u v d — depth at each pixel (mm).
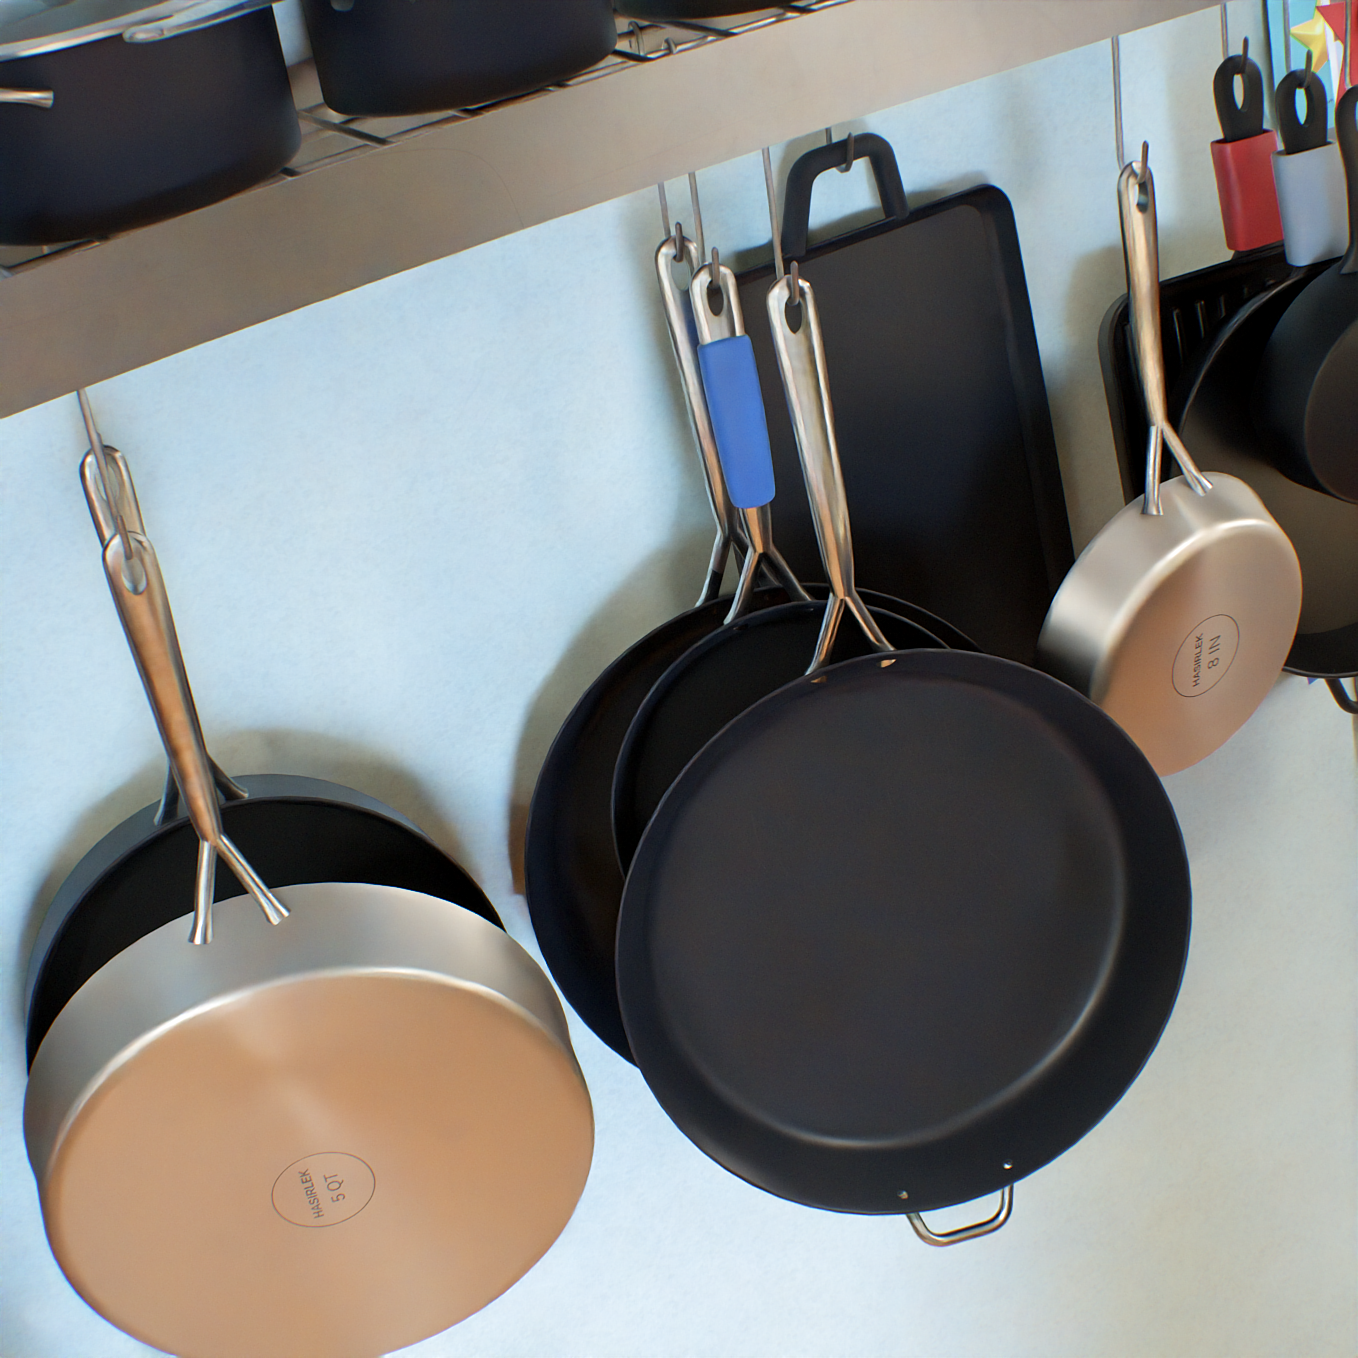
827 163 1531
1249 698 1603
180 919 1299
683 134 1248
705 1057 1527
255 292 1161
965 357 1657
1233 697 1592
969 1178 1532
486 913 1462
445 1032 1306
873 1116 1555
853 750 1500
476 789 1597
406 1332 1428
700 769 1469
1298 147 1570
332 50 1278
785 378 1361
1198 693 1568
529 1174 1383
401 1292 1407
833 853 1512
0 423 1365
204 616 1465
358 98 1280
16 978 1473
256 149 1200
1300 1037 2084
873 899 1523
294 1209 1346
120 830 1431
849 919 1523
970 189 1606
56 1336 1562
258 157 1202
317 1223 1357
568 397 1543
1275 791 1971
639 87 1228
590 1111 1372
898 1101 1555
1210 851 1954
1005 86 1633
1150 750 1566
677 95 1240
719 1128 1508
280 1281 1374
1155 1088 2009
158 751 1476
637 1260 1788
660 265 1443
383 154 1171
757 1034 1530
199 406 1423
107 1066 1257
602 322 1538
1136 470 1698
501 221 1213
